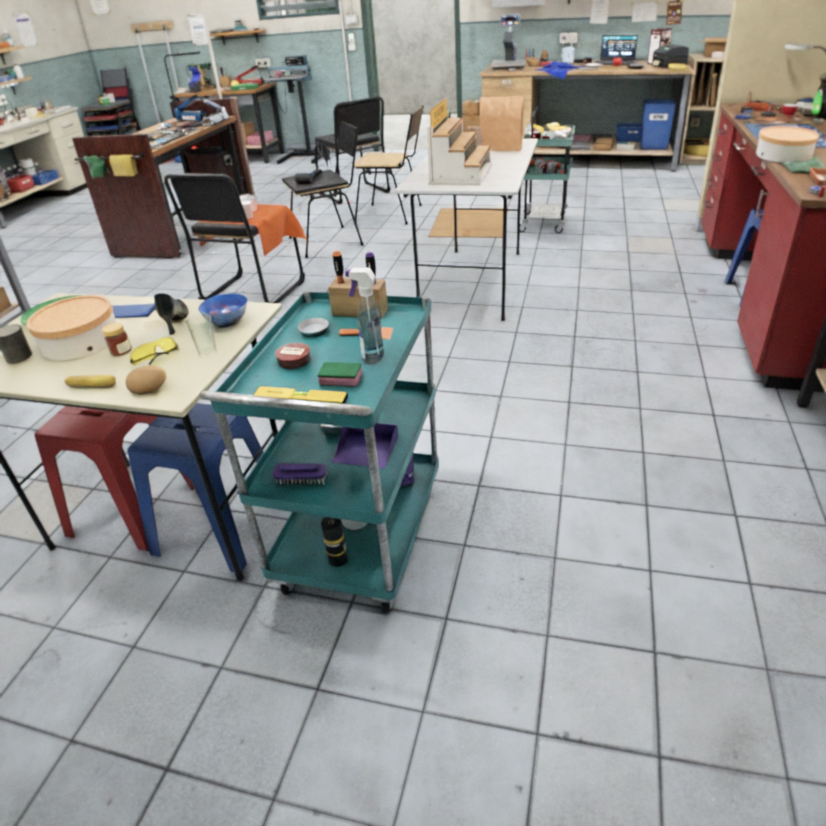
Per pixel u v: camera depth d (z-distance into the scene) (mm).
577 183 5398
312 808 1451
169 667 1786
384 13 7840
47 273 4471
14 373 1741
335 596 1965
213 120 4753
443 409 2756
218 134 5158
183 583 2042
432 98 8304
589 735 1553
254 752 1570
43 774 1541
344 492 1708
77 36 6710
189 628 1895
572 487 2300
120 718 1662
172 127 4807
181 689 1727
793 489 2210
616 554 2028
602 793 1436
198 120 4921
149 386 1585
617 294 3577
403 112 8501
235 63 6622
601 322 3315
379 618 1887
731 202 3689
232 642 1846
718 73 5420
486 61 6032
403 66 8158
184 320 1943
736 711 1570
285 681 1732
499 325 3356
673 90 5772
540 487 2312
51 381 1690
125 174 4107
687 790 1425
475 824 1401
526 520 2180
